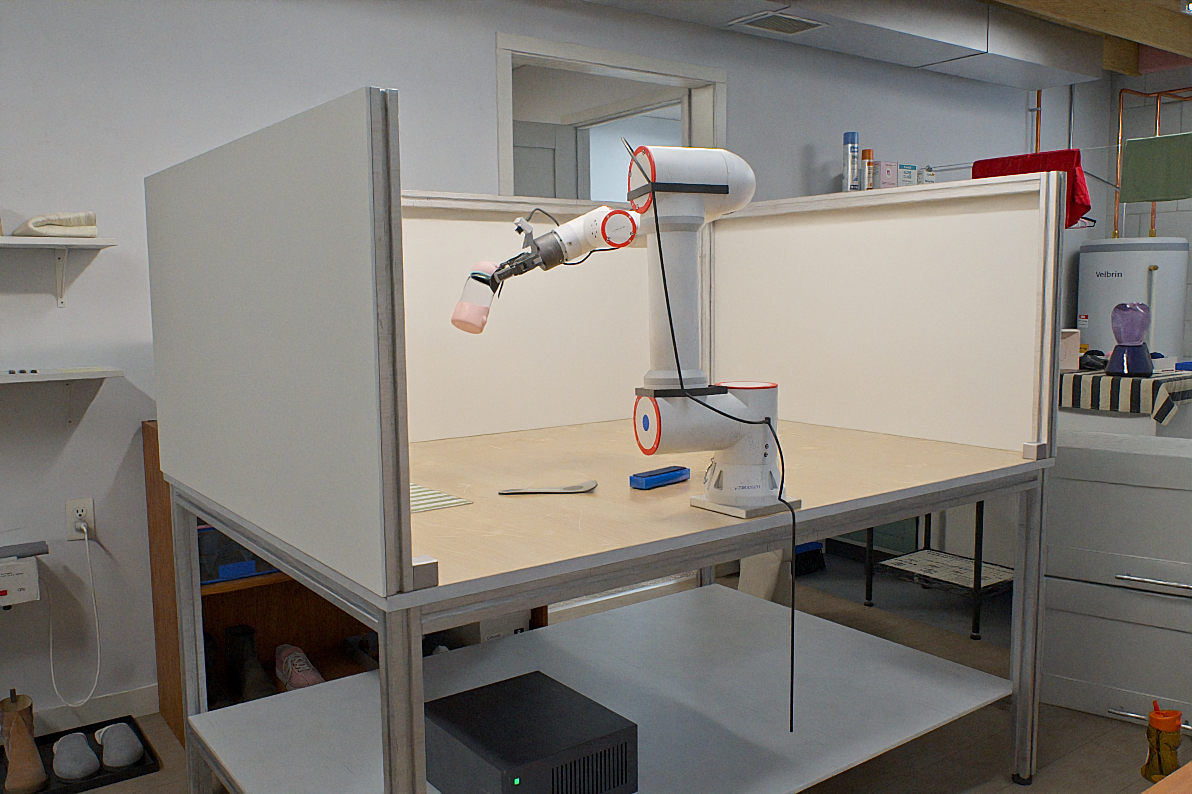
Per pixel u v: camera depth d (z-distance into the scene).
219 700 2.637
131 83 2.712
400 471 1.313
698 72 3.883
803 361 2.937
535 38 3.438
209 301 1.855
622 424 2.962
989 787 2.395
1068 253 5.619
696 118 4.042
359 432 1.333
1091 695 2.788
